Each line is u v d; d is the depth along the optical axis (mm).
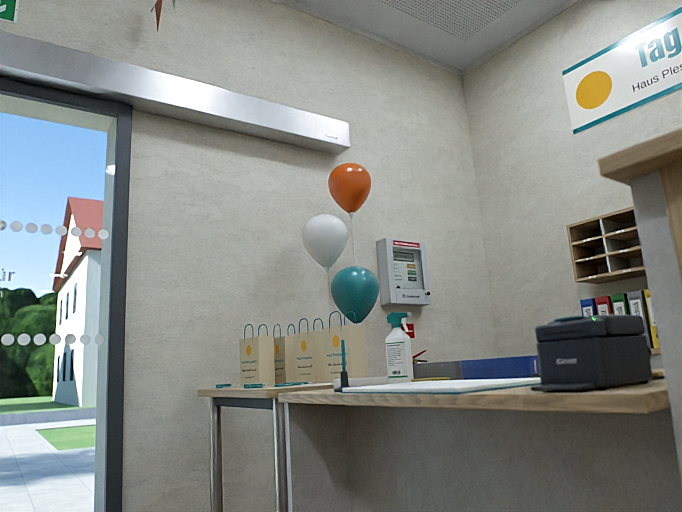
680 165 736
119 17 2746
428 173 3918
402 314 1758
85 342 2283
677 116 2970
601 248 3297
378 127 3712
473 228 4089
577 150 3496
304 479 1539
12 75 2299
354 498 1597
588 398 767
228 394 1970
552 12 3711
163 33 2879
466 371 1593
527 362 1415
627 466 928
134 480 2318
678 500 852
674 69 2992
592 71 3432
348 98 3601
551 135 3674
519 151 3896
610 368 826
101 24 2680
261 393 1737
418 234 3715
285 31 3400
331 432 1627
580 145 3480
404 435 1431
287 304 2975
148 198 2635
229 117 2841
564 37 3634
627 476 926
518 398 869
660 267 761
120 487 2225
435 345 3580
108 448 2231
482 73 4256
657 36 3085
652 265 771
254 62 3201
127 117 2596
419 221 3749
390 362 1741
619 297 2852
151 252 2586
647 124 3113
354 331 1976
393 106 3852
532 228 3754
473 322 3856
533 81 3831
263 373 2260
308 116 3166
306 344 2207
